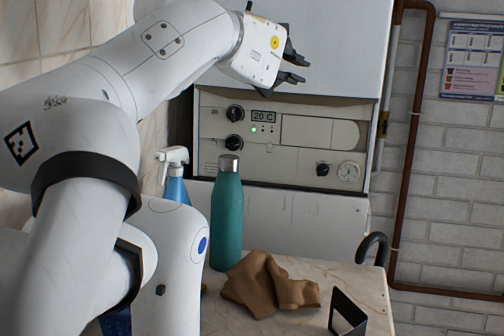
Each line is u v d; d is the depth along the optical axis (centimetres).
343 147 121.9
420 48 141.4
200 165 129.0
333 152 122.9
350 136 120.8
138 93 50.5
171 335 67.5
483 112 144.3
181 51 52.3
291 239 130.1
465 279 160.9
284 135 123.1
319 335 92.3
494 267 158.4
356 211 125.1
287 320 96.1
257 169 127.1
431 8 133.9
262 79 78.4
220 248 109.2
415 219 157.8
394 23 136.8
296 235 129.5
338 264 117.3
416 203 155.6
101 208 37.6
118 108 40.2
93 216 36.9
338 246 128.8
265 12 111.0
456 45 139.3
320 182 125.7
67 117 37.0
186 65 52.9
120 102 48.2
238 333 91.6
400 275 164.0
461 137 147.5
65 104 38.0
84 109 37.7
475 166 149.5
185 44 52.6
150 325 66.8
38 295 33.6
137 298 66.8
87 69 47.1
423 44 137.4
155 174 122.3
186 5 55.5
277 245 131.2
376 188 155.8
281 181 127.2
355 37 110.4
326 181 125.4
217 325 93.5
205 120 125.1
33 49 67.8
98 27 85.7
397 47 142.3
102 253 38.5
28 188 39.2
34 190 37.0
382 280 111.7
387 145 151.9
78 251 35.9
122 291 53.1
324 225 127.5
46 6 69.9
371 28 109.7
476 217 154.1
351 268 115.9
